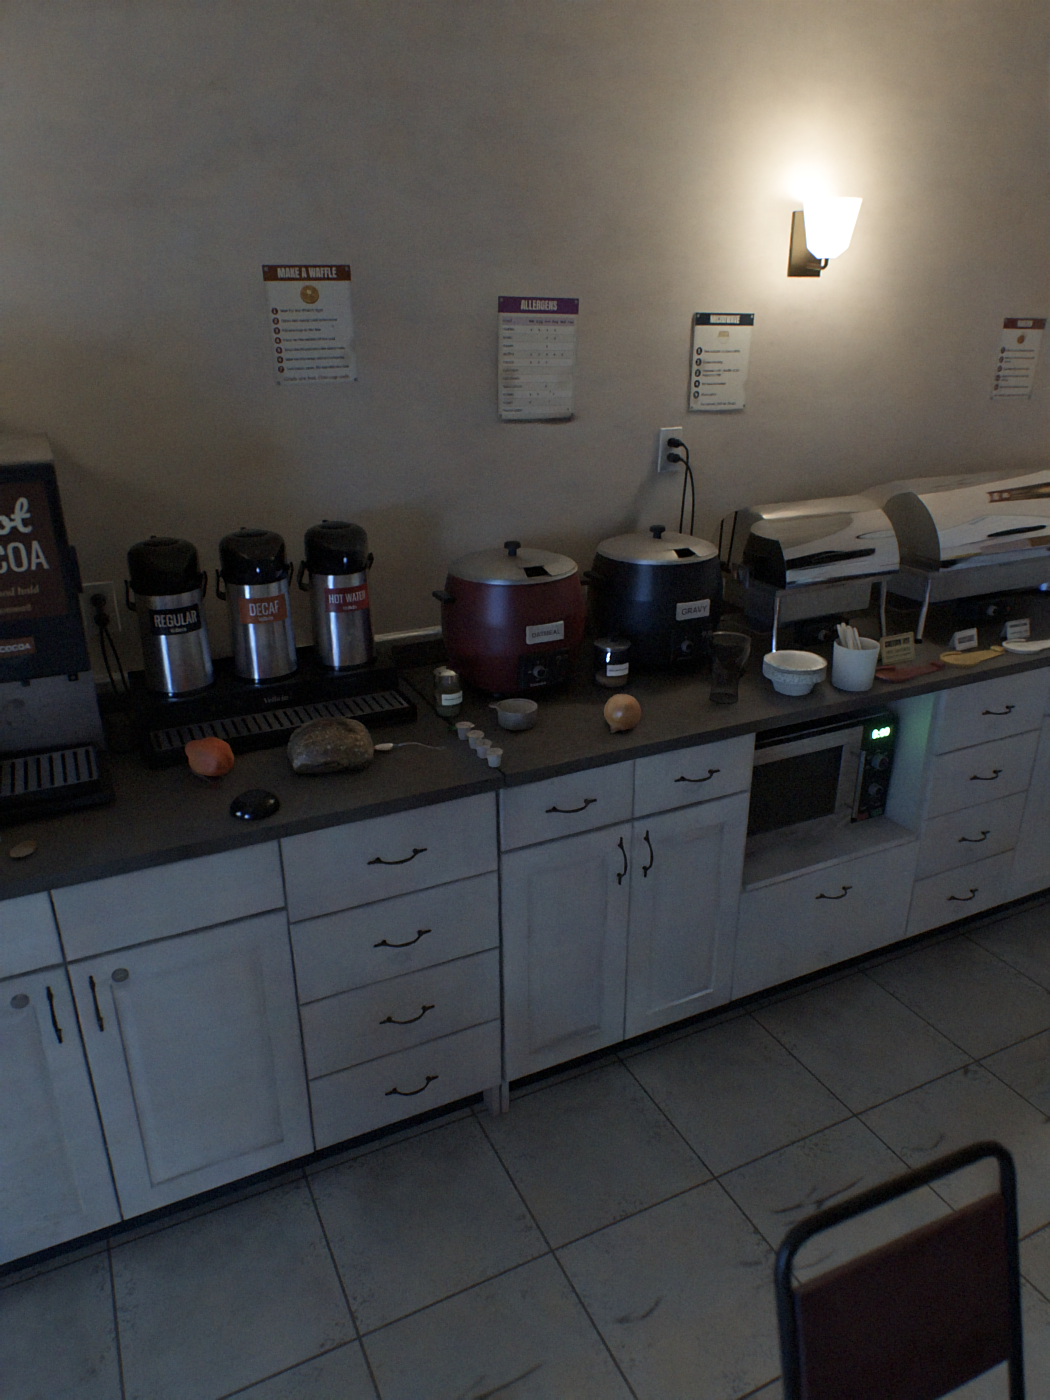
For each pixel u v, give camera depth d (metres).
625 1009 2.328
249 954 1.821
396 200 2.112
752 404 2.699
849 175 2.590
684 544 2.387
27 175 1.813
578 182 2.275
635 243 2.388
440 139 2.110
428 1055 2.097
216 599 2.231
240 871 1.752
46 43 1.760
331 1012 1.945
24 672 1.637
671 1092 2.348
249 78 1.916
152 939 1.722
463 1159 2.164
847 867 2.511
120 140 1.858
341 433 2.229
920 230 2.752
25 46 1.749
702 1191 2.084
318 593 2.119
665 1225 2.007
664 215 2.397
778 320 2.644
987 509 2.637
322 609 2.128
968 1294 1.141
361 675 2.183
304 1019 1.922
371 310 2.166
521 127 2.176
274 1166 2.108
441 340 2.258
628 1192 2.082
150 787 1.854
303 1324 1.813
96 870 1.602
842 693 2.297
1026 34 2.686
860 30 2.462
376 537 2.349
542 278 2.314
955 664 2.454
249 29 1.889
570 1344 1.777
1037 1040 2.510
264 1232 1.994
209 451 2.116
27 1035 1.680
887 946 2.834
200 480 2.128
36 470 1.544
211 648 2.264
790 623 2.575
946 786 2.580
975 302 2.930
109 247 1.908
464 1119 2.271
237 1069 1.893
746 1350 1.766
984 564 2.626
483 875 2.001
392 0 1.980
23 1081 1.704
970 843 2.715
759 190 2.488
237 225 1.994
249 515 2.200
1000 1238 1.154
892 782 2.648
